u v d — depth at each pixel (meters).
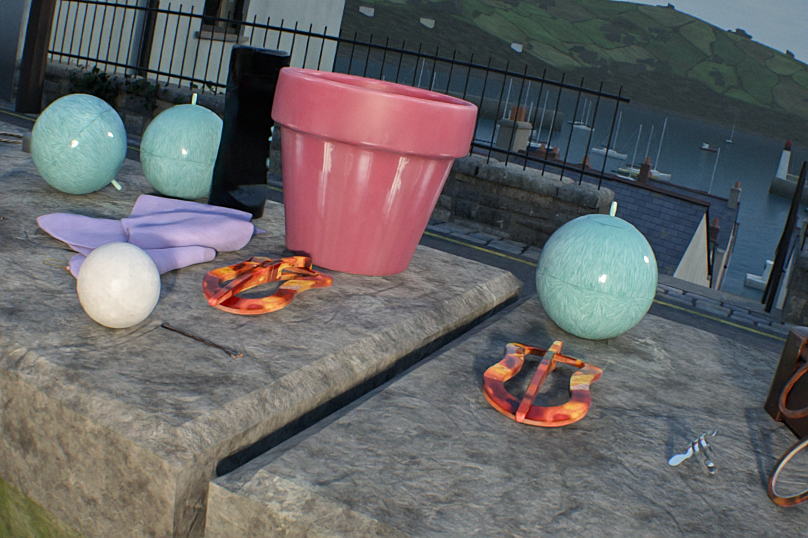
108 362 0.370
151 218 0.561
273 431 0.378
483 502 0.319
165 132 0.668
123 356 0.380
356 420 0.368
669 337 0.584
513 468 0.351
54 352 0.367
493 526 0.303
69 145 0.605
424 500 0.313
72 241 0.508
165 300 0.462
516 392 0.433
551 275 0.529
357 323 0.490
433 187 0.584
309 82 0.543
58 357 0.363
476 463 0.350
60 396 0.342
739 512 0.340
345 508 0.297
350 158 0.550
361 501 0.304
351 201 0.562
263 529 0.302
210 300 0.453
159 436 0.324
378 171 0.553
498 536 0.296
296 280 0.501
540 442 0.380
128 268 0.393
